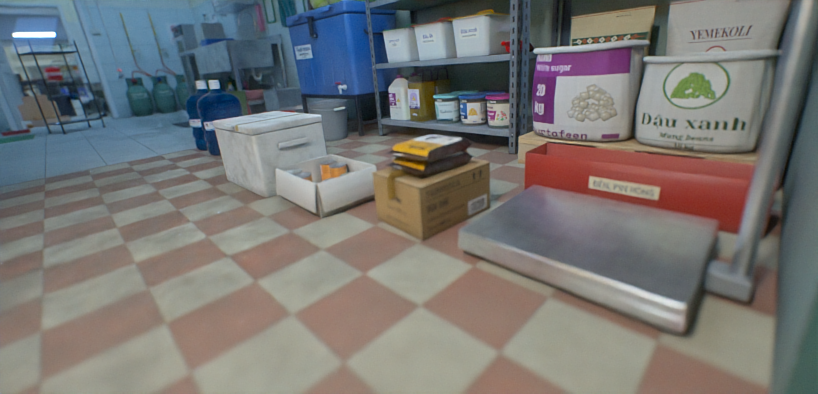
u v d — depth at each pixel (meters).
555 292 0.791
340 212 1.316
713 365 0.587
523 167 1.658
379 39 2.626
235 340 0.724
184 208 1.483
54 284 0.986
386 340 0.693
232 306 0.831
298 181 1.321
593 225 0.902
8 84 6.513
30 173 2.335
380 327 0.728
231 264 1.016
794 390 0.431
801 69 0.569
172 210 1.471
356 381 0.608
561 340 0.659
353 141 2.520
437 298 0.802
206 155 2.456
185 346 0.719
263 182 1.501
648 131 1.343
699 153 1.232
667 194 1.047
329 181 1.261
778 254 0.859
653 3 1.650
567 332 0.677
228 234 1.208
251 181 1.584
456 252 0.984
